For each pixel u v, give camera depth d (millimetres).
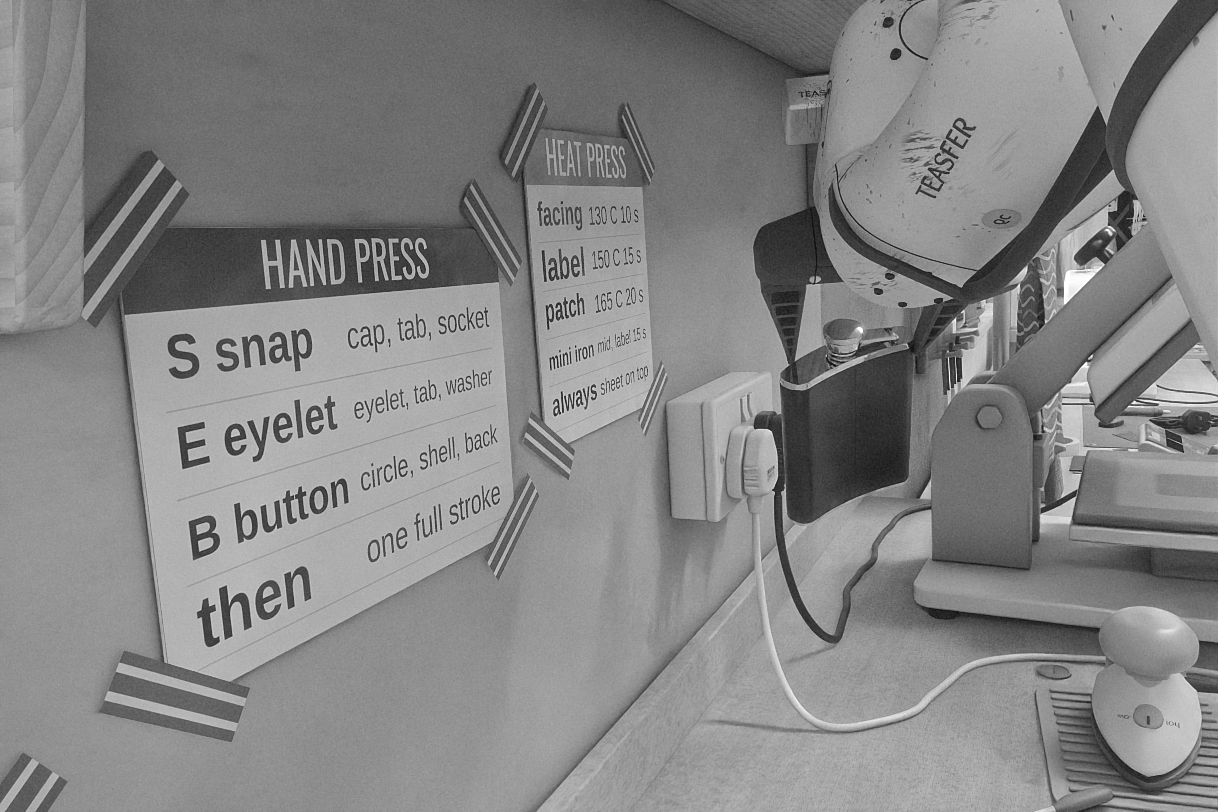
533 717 517
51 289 244
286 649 349
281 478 346
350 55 379
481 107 463
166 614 303
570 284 542
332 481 370
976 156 296
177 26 306
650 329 645
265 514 339
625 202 607
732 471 681
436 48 430
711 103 754
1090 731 646
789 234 496
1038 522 948
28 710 266
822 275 496
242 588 330
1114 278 833
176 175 307
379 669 401
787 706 715
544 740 528
